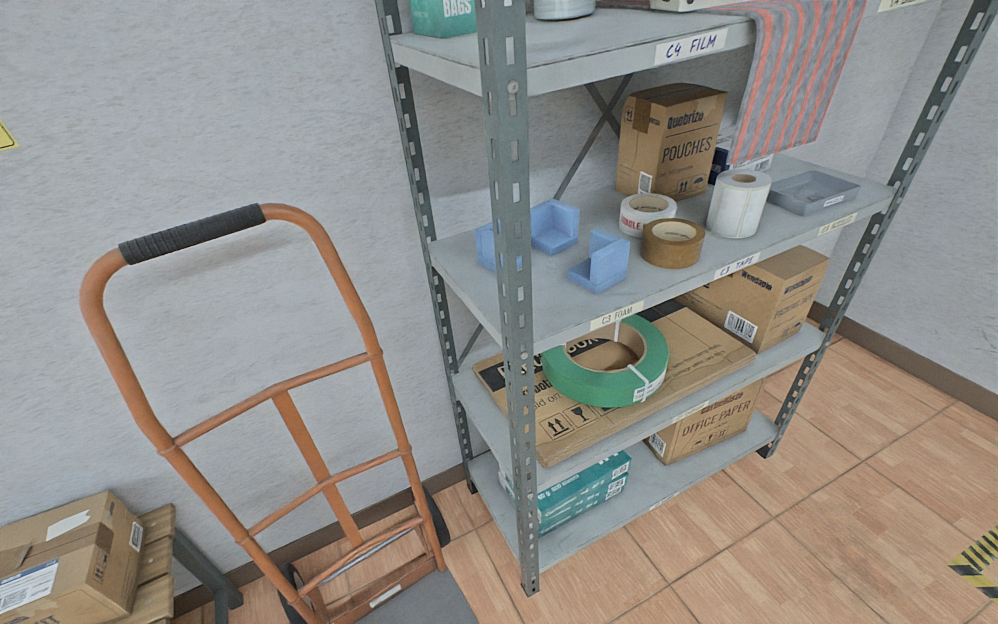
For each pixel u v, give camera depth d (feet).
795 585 4.107
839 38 2.121
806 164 3.673
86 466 3.200
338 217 3.026
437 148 3.064
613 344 4.040
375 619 4.209
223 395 3.364
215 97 2.406
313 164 2.786
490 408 3.777
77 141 2.265
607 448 3.379
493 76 1.579
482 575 4.428
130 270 2.667
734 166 3.441
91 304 1.985
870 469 4.869
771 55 1.935
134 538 3.270
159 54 2.223
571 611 4.120
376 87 2.709
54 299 2.581
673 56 1.826
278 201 2.813
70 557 2.810
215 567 4.119
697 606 4.055
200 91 2.366
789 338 4.059
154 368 3.036
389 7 2.432
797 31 1.959
